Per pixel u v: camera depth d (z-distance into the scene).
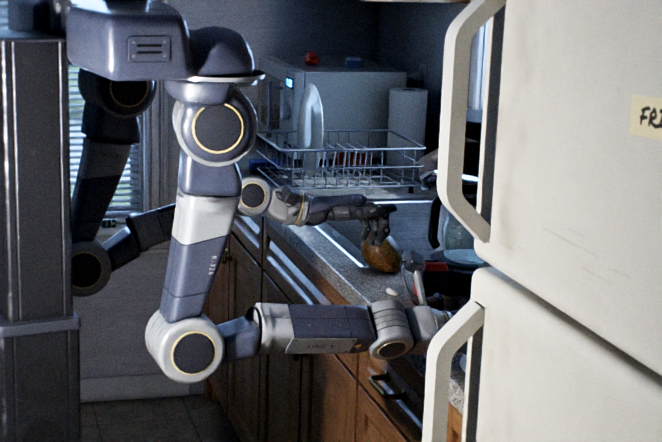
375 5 4.055
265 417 3.203
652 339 1.002
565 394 1.156
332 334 1.660
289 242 2.789
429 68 3.630
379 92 3.572
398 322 1.703
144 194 4.012
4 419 1.661
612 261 1.061
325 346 1.675
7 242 1.622
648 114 0.995
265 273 3.146
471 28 1.252
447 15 3.478
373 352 1.709
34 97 1.592
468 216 1.302
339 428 2.528
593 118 1.086
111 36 1.416
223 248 1.570
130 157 3.968
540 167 1.192
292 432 2.913
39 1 1.716
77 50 1.528
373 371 2.308
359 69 3.610
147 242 1.958
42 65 1.588
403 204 3.089
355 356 2.395
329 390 2.599
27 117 1.594
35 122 1.600
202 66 1.483
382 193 3.190
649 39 0.992
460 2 3.294
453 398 1.837
